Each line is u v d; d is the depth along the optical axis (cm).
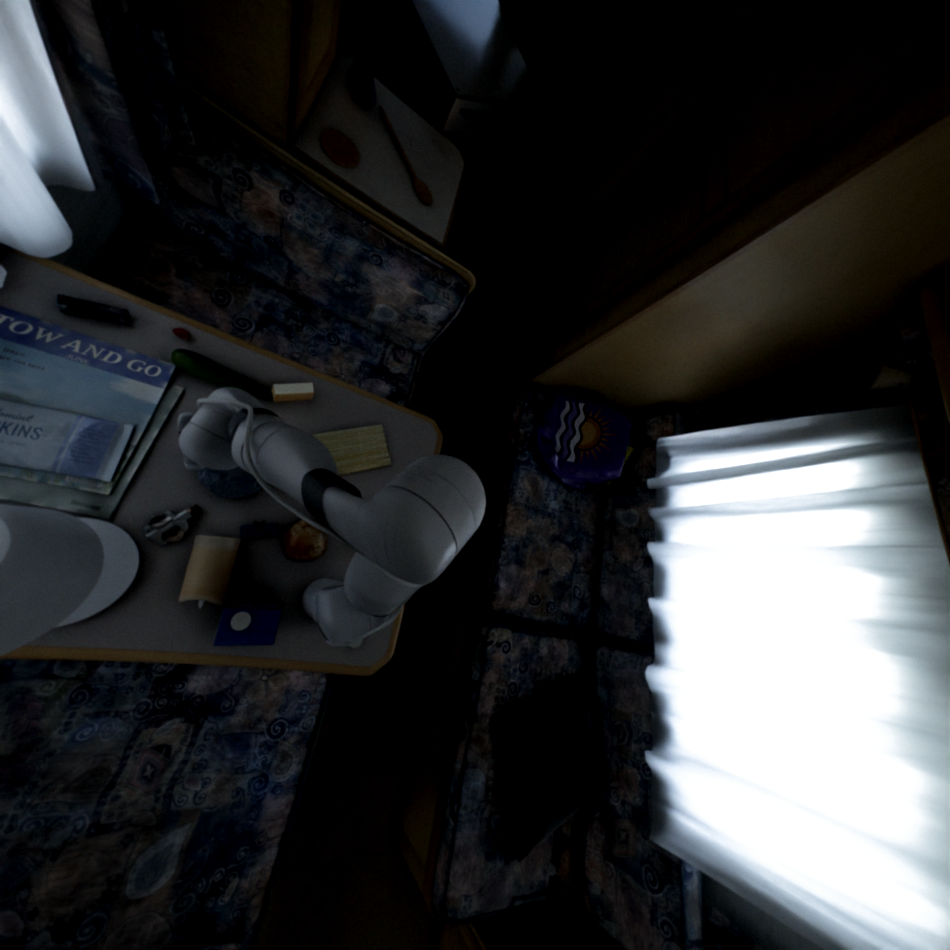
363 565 46.5
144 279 109.5
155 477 80.7
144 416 81.2
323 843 139.8
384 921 144.9
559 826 135.5
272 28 78.4
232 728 99.9
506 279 219.9
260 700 103.6
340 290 122.3
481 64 135.4
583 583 163.8
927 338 106.7
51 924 81.0
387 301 124.2
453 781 126.6
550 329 172.8
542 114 172.0
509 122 152.8
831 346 126.3
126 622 74.4
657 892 117.7
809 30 106.1
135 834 88.3
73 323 79.7
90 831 85.3
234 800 97.1
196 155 92.2
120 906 85.6
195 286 115.5
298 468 37.6
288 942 131.2
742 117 115.1
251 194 97.7
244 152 95.5
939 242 93.8
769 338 127.1
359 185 107.8
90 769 86.7
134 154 76.0
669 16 131.1
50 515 52.4
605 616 156.7
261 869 97.7
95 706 88.8
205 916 91.4
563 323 162.2
